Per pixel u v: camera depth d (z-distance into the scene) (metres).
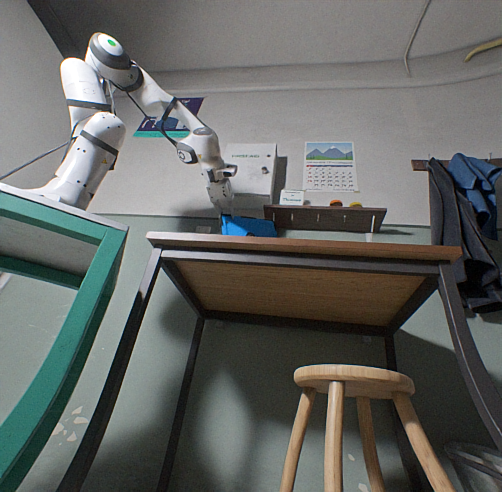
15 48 1.591
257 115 2.136
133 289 1.453
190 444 1.068
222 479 1.005
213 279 1.027
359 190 1.640
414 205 1.543
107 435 1.116
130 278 1.490
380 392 0.739
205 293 1.145
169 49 2.510
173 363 1.236
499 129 1.776
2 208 0.546
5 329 1.413
